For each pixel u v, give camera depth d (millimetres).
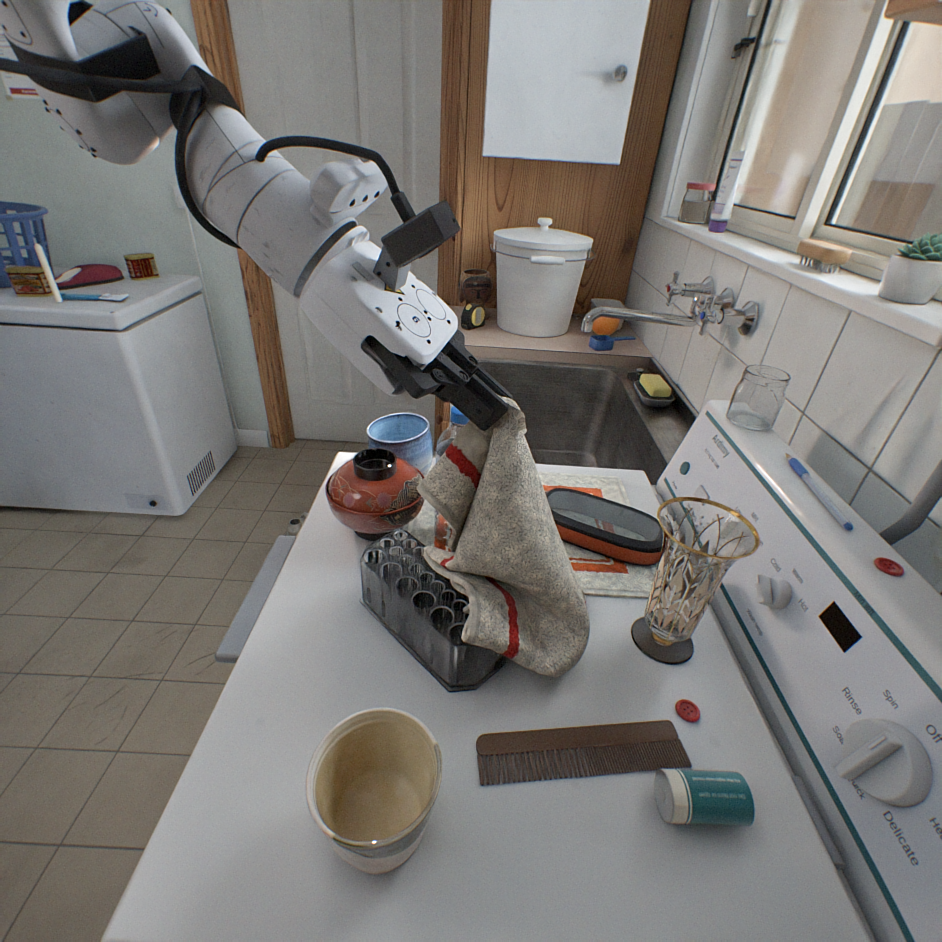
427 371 394
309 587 559
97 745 1306
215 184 340
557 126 1274
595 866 355
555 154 1307
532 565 433
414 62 1800
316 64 1815
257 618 522
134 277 1919
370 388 2492
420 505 609
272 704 442
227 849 352
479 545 439
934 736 352
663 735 433
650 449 1040
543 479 759
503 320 1461
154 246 2081
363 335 359
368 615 530
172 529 2015
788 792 404
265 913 325
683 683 481
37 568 1806
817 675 449
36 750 1290
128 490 1960
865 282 698
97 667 1493
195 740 1328
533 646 447
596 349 1362
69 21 336
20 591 1714
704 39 1148
